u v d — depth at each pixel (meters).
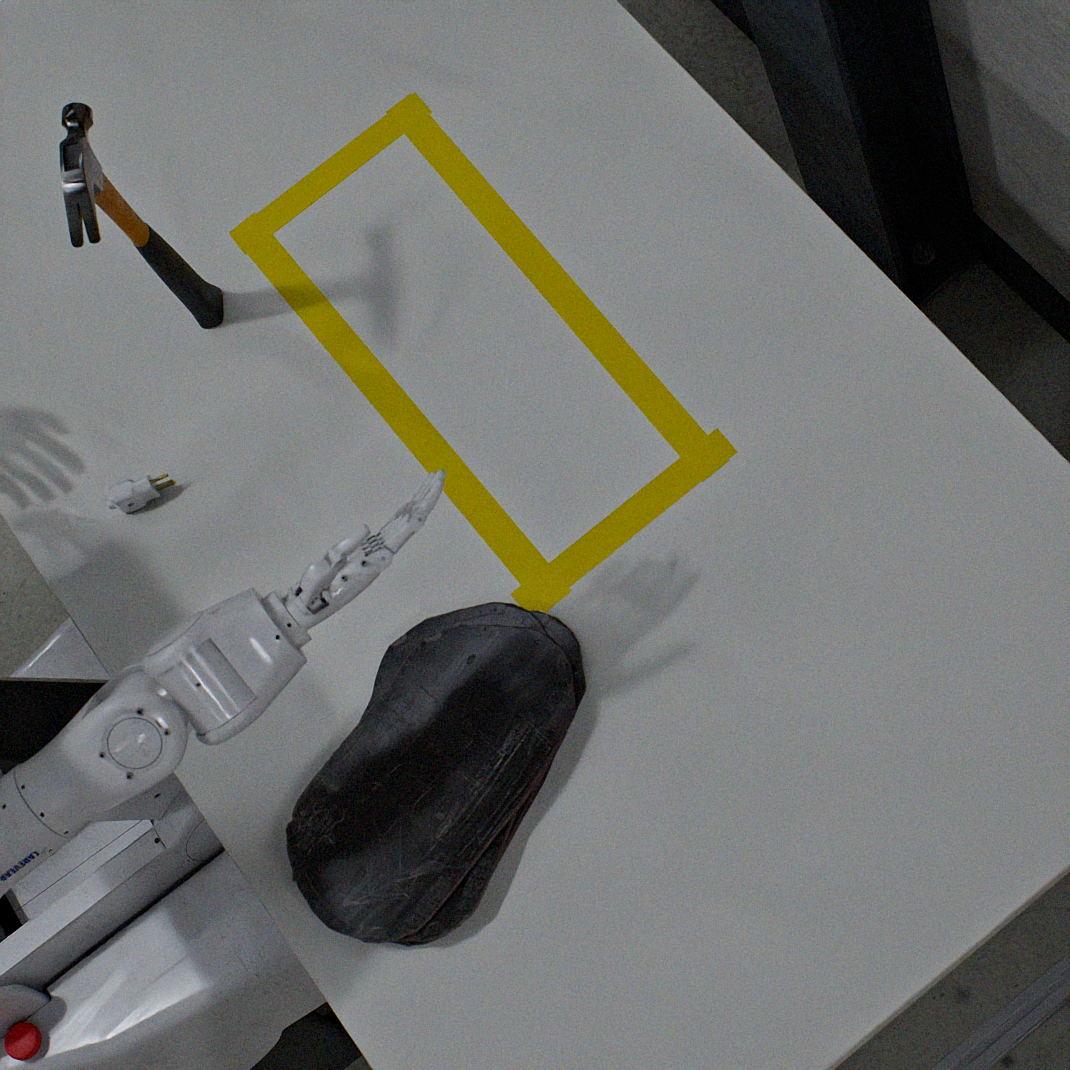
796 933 2.045
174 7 2.612
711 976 2.047
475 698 2.171
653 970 2.061
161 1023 2.547
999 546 2.143
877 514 2.183
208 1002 2.548
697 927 2.067
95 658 2.739
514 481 2.282
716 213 2.350
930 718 2.094
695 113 2.402
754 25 2.729
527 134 2.439
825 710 2.119
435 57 2.504
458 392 2.336
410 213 2.433
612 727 2.159
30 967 2.558
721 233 2.339
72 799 1.998
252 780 2.220
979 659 2.105
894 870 2.048
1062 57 2.353
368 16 2.546
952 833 2.049
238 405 2.388
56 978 2.615
